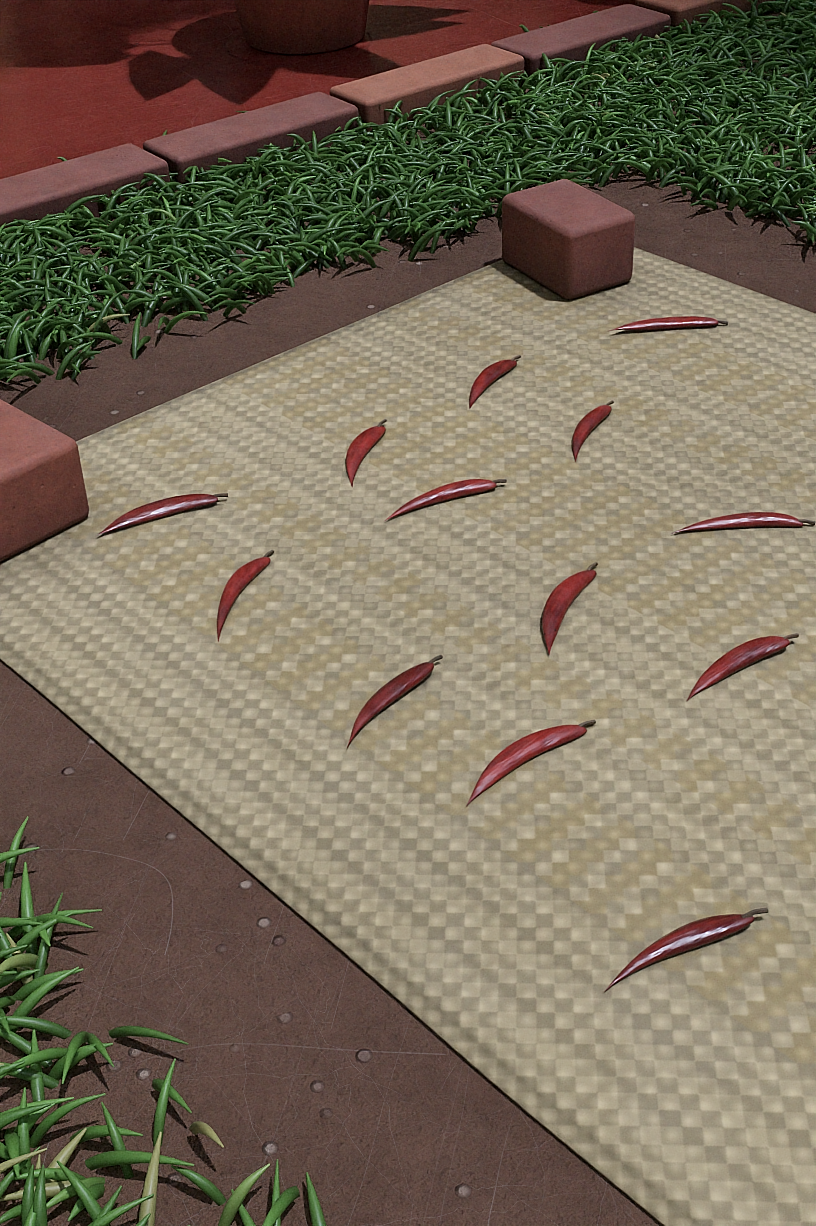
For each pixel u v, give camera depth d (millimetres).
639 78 1696
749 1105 668
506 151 1511
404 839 803
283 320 1293
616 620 945
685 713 874
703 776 832
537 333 1251
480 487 1061
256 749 862
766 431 1116
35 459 1003
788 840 793
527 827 806
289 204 1427
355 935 752
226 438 1135
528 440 1118
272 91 1754
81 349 1248
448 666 915
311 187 1470
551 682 900
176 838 814
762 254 1363
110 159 1509
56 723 891
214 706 893
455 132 1586
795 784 825
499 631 940
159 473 1099
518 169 1479
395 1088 685
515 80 1725
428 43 1874
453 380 1193
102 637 949
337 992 729
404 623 950
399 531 1030
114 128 1676
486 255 1381
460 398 1170
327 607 965
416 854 794
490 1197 641
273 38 1844
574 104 1621
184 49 1889
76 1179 632
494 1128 667
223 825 816
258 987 733
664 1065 686
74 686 912
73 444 1020
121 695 904
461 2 2006
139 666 925
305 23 1824
